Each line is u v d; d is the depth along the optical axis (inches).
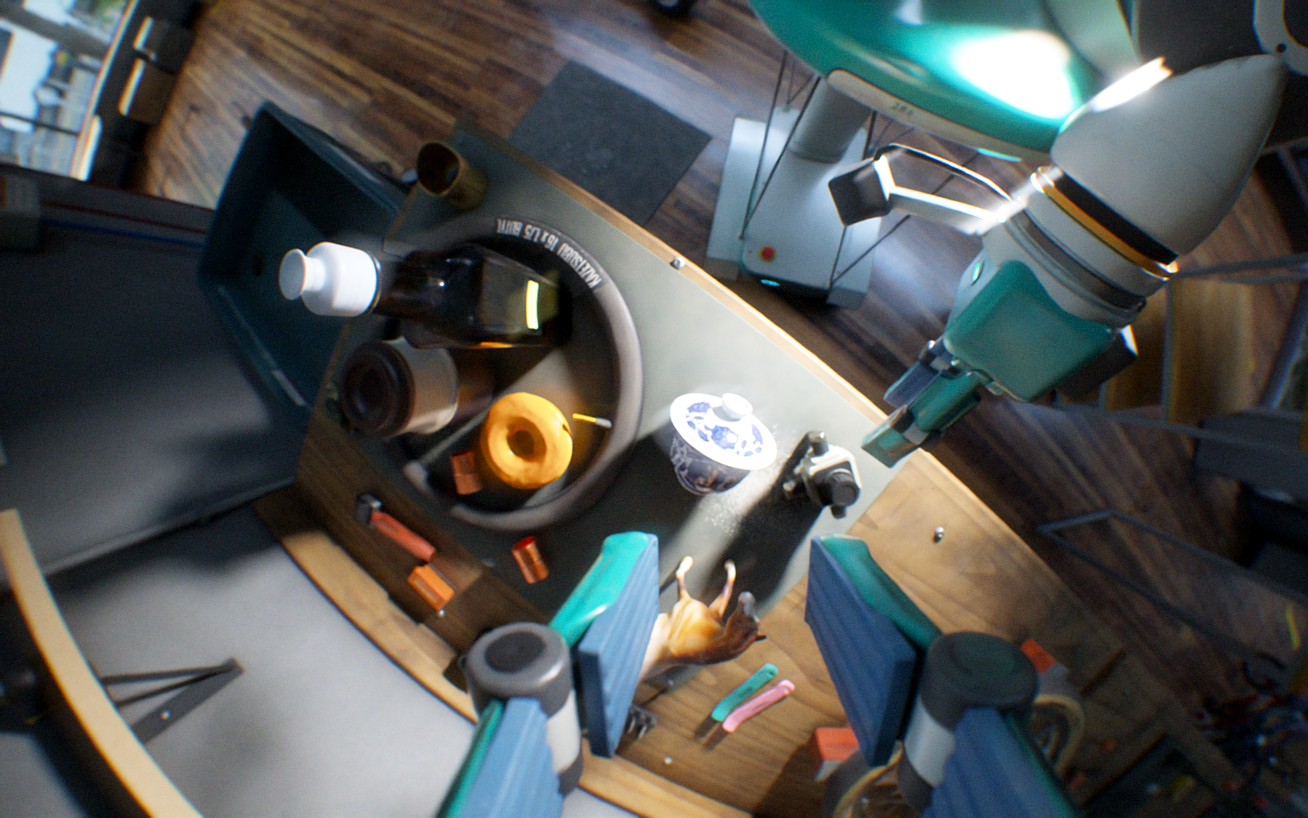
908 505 13.54
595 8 42.94
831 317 45.00
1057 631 13.26
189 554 10.56
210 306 21.90
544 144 46.13
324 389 16.14
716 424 11.13
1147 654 43.23
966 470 44.97
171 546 10.04
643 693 16.03
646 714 15.96
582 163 45.89
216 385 18.09
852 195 5.48
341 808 7.78
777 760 15.86
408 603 17.13
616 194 45.93
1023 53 7.68
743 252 37.20
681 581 13.41
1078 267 3.28
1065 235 3.27
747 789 16.40
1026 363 4.33
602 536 14.99
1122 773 13.49
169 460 12.40
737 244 39.41
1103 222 2.87
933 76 8.74
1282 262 11.80
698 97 43.38
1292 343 29.71
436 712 13.93
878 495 13.52
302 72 49.28
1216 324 21.56
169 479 11.83
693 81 43.15
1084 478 42.52
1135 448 40.63
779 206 36.06
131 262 16.69
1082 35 6.70
